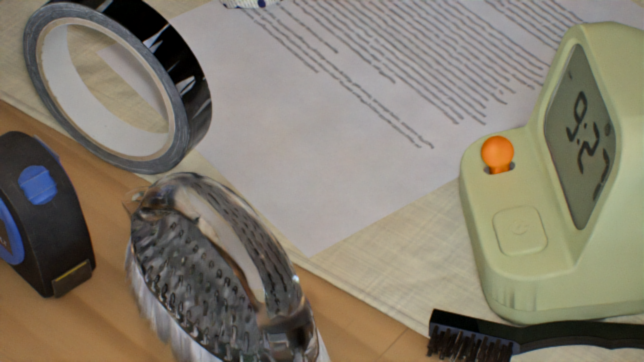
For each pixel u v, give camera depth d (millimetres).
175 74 731
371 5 899
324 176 789
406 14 891
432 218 763
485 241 695
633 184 640
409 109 826
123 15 728
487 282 694
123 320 722
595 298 687
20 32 895
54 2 743
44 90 795
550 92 724
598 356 691
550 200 706
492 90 836
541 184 715
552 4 893
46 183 704
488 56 859
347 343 705
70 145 819
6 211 706
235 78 853
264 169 795
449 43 869
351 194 778
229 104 836
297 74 854
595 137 673
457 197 774
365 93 839
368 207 770
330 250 749
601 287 682
